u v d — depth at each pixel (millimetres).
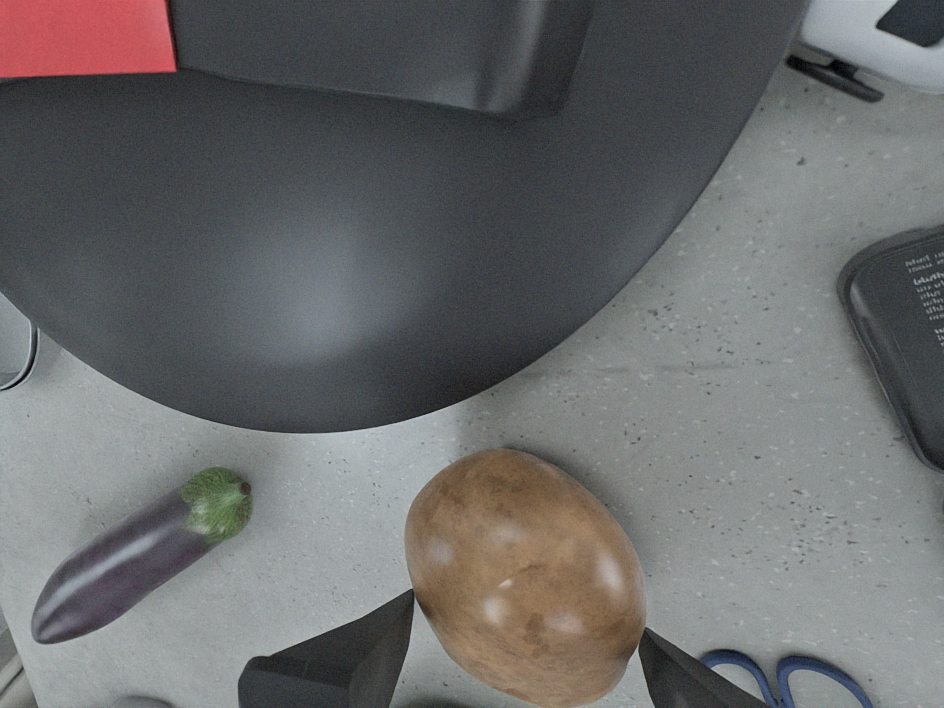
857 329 150
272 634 345
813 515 186
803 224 154
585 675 177
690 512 202
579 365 195
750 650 217
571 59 114
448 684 299
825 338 163
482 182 136
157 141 159
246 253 167
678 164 125
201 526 254
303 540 294
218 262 173
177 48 123
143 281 190
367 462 254
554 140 127
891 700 204
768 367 172
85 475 351
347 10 105
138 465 324
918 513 174
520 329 156
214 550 330
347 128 138
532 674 182
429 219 144
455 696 301
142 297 195
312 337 177
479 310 155
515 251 143
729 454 188
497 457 185
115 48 128
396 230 148
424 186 140
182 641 394
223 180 157
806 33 115
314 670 149
